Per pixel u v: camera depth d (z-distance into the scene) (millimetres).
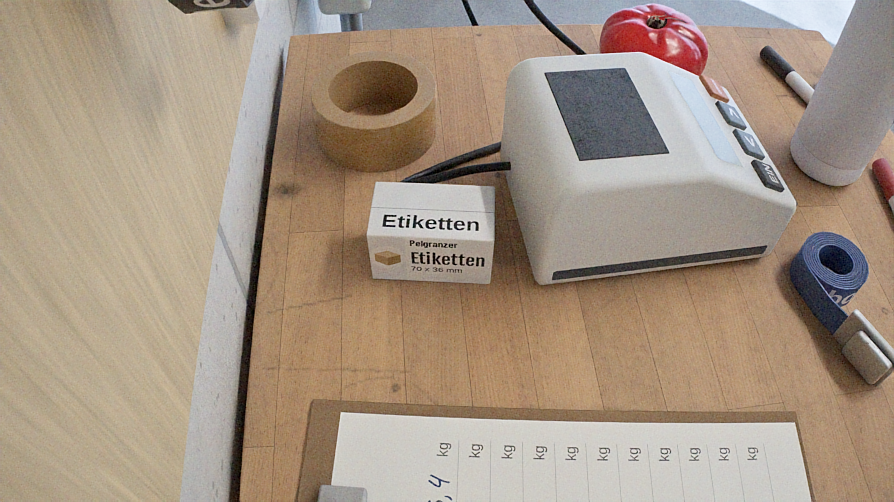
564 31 676
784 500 378
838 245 475
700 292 477
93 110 206
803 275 468
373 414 414
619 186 400
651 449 401
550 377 435
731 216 439
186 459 329
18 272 158
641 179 401
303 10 839
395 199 461
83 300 195
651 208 419
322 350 446
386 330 456
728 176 414
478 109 597
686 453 399
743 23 2218
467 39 663
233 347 440
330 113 519
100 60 211
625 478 390
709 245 463
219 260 420
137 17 243
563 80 456
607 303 471
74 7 190
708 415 415
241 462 434
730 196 422
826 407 420
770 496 380
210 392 381
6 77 153
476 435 407
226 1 228
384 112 593
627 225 430
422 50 651
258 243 535
